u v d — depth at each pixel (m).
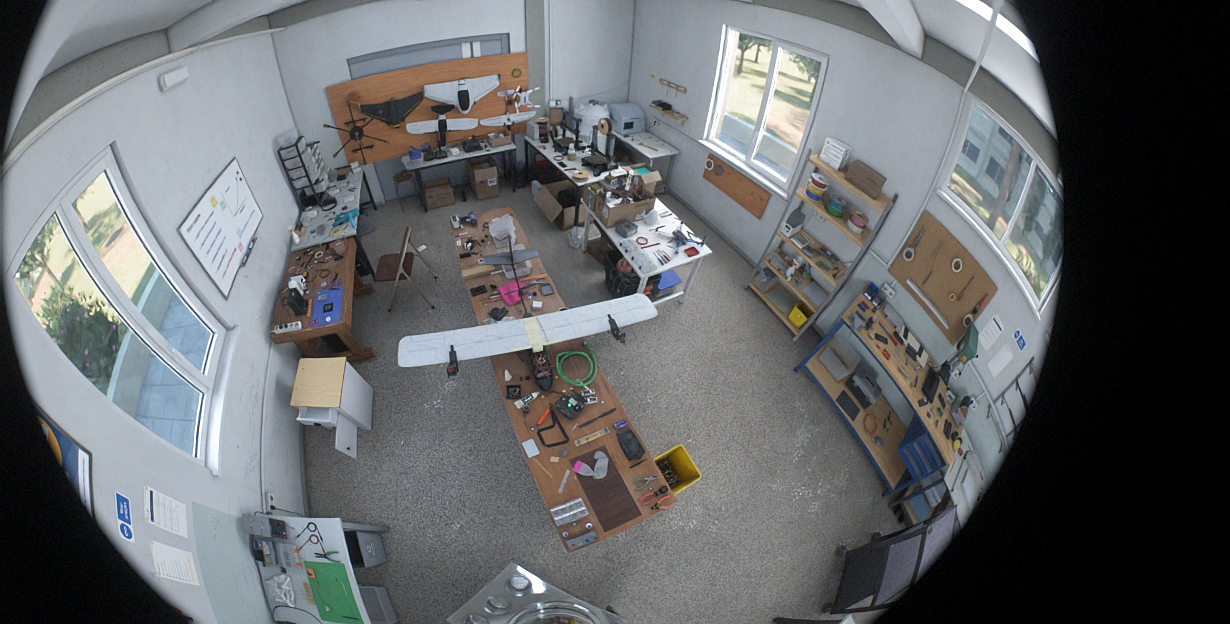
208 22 1.103
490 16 3.688
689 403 2.231
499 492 1.765
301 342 2.253
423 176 4.791
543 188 4.316
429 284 3.433
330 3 2.829
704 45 3.262
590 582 1.157
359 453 1.912
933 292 1.161
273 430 1.581
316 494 1.537
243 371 1.547
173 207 1.200
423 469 1.878
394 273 2.933
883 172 1.633
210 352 1.321
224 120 1.875
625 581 1.129
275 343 2.033
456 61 3.875
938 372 0.881
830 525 0.923
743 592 0.778
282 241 2.773
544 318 2.036
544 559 1.334
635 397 2.343
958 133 0.794
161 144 1.083
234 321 1.647
